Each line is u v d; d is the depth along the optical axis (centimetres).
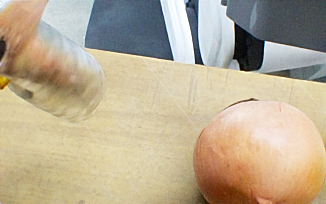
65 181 58.9
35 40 43.6
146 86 62.5
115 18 156.0
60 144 60.2
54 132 60.7
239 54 102.9
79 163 59.5
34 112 61.5
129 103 61.8
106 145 60.2
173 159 59.6
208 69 63.1
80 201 58.1
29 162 59.6
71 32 175.4
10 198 58.3
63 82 47.8
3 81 44.7
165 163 59.5
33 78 45.0
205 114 61.3
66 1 179.1
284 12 31.7
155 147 60.1
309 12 31.4
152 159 59.6
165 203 58.1
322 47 31.9
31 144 60.2
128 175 59.1
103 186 58.7
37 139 60.4
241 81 62.6
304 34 31.8
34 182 58.8
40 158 59.7
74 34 175.2
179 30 136.0
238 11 33.1
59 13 177.7
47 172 59.2
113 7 157.2
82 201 58.1
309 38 31.8
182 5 136.4
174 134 60.6
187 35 134.0
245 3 32.7
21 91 47.0
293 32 31.9
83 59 49.4
